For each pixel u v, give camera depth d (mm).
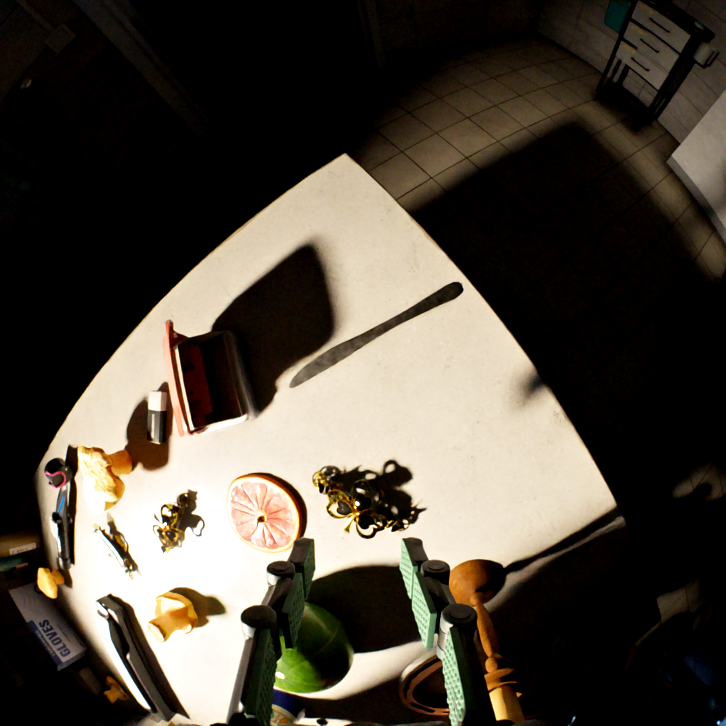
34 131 414
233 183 1290
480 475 259
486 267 1062
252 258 317
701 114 593
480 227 1079
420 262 286
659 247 938
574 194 1026
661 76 524
